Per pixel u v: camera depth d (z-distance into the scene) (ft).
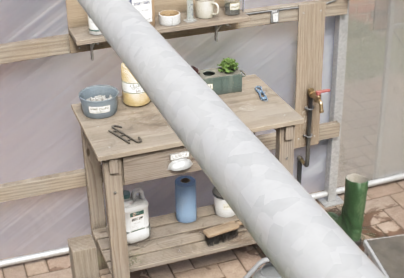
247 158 1.187
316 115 12.502
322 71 12.170
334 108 12.755
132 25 1.731
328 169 13.356
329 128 12.749
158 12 10.766
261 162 1.169
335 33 12.246
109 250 11.154
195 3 10.564
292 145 10.593
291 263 1.002
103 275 11.913
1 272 11.989
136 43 1.651
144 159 9.851
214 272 11.939
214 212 11.991
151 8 10.241
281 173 1.146
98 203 11.489
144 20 1.768
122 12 1.812
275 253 1.042
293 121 10.309
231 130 1.264
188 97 1.391
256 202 1.108
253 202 1.113
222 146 1.237
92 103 10.324
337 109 12.780
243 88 11.250
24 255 12.051
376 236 12.681
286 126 10.355
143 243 11.297
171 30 10.342
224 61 11.098
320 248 0.980
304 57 11.936
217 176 1.222
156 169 9.979
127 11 1.809
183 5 10.849
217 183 1.225
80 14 10.384
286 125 10.298
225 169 1.201
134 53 1.633
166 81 1.474
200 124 1.315
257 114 10.490
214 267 12.052
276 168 1.159
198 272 11.947
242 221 1.156
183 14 10.777
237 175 1.172
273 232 1.051
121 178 9.887
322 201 13.632
